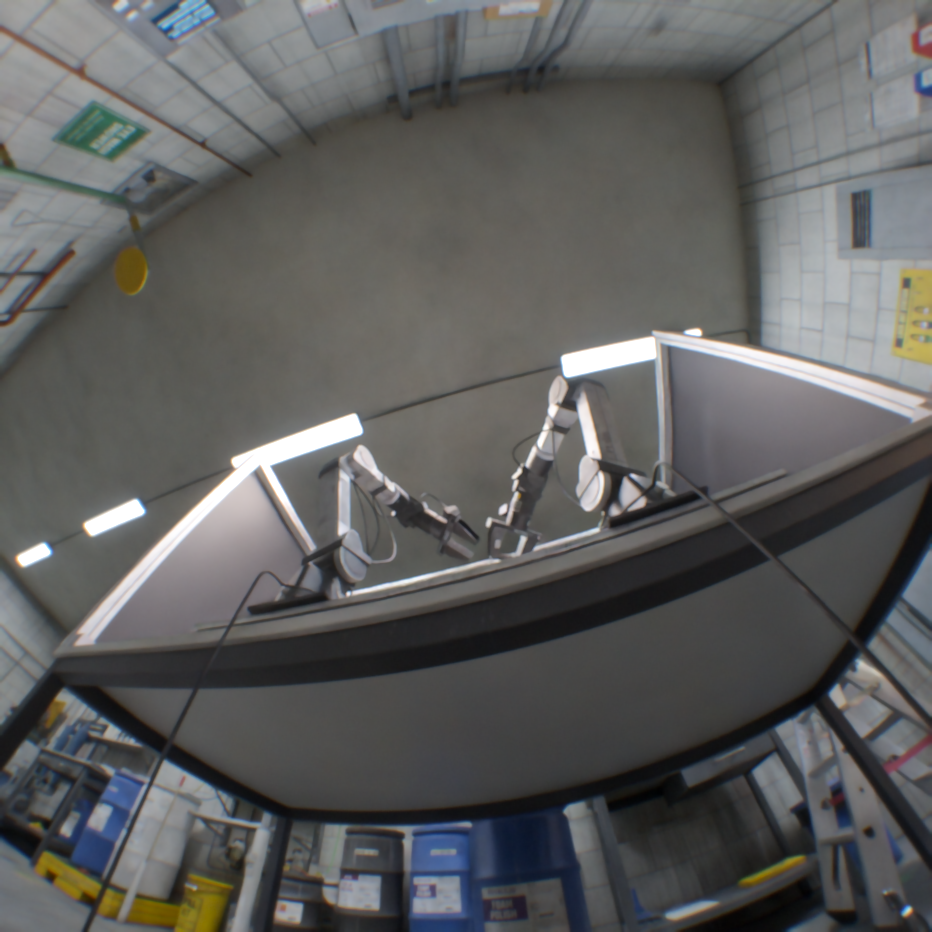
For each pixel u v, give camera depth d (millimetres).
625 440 2748
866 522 322
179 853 1246
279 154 1572
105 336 1970
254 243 1862
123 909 727
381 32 855
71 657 377
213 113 966
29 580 3257
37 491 2558
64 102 475
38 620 3376
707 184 1759
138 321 1973
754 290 2072
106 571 3171
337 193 1774
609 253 2049
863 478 254
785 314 1859
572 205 1890
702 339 875
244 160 1466
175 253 1791
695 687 464
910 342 998
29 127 459
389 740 466
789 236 1538
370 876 1079
